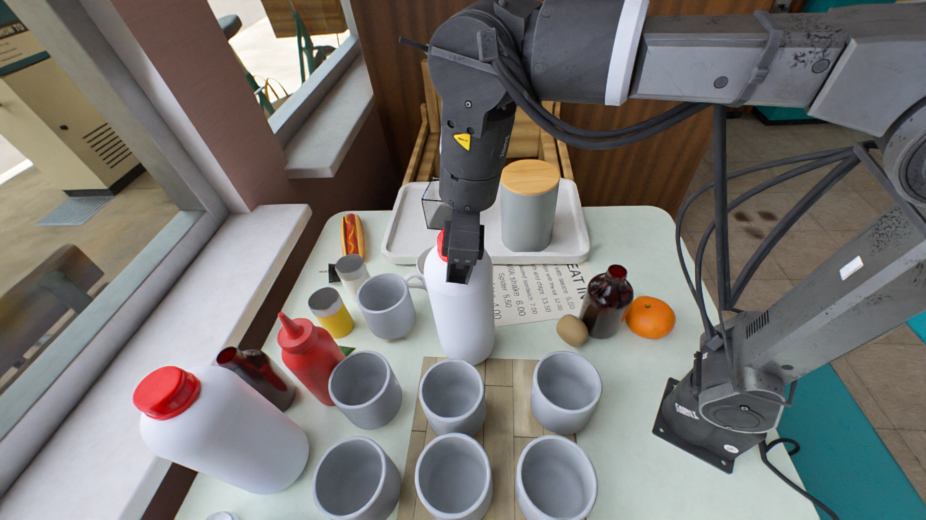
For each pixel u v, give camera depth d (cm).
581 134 23.6
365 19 96.8
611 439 46.1
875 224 24.2
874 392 116.5
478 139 27.2
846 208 174.7
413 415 50.3
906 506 59.7
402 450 47.3
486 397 51.1
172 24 58.6
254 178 77.7
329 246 76.1
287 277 89.6
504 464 45.1
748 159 208.6
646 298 54.9
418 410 50.6
